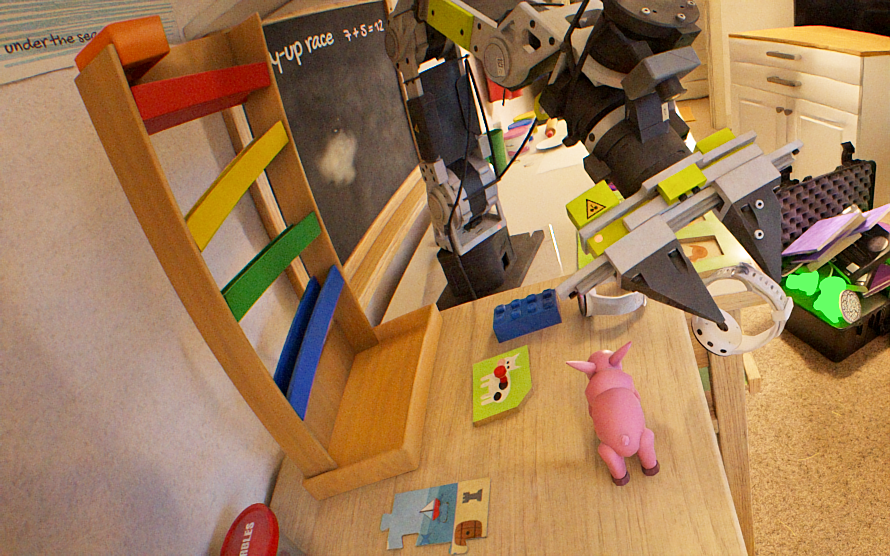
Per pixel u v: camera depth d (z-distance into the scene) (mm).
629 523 324
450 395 402
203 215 153
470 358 431
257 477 325
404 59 342
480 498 333
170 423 202
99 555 103
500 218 569
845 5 2268
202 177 214
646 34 236
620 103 302
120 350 141
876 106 1727
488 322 464
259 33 157
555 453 360
